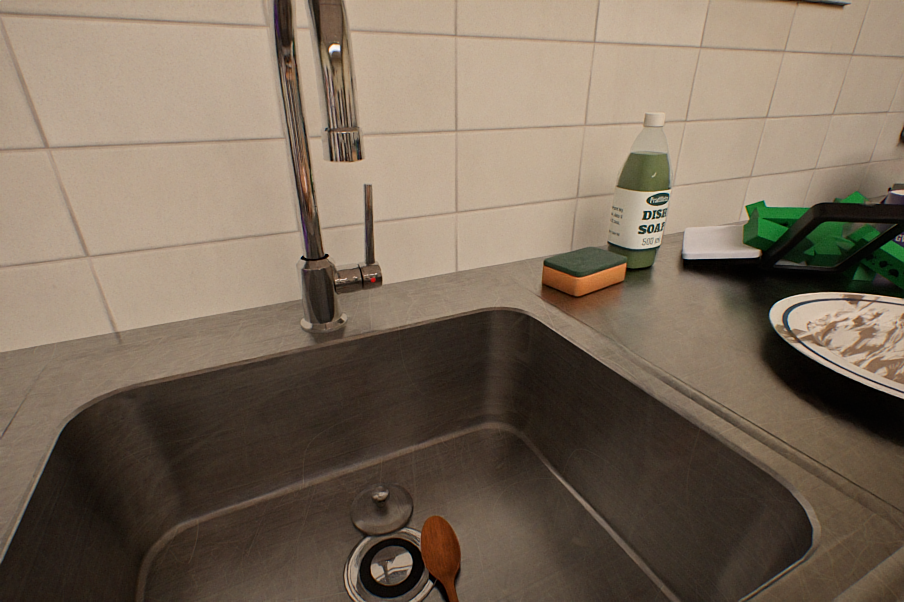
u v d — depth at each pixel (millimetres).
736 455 335
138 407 422
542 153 677
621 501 450
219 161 500
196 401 444
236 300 566
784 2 771
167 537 463
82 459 381
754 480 325
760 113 851
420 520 481
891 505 285
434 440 590
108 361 453
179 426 445
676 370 434
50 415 376
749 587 332
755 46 781
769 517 317
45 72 413
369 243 508
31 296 473
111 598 366
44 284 474
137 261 503
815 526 275
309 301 494
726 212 921
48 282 475
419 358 541
